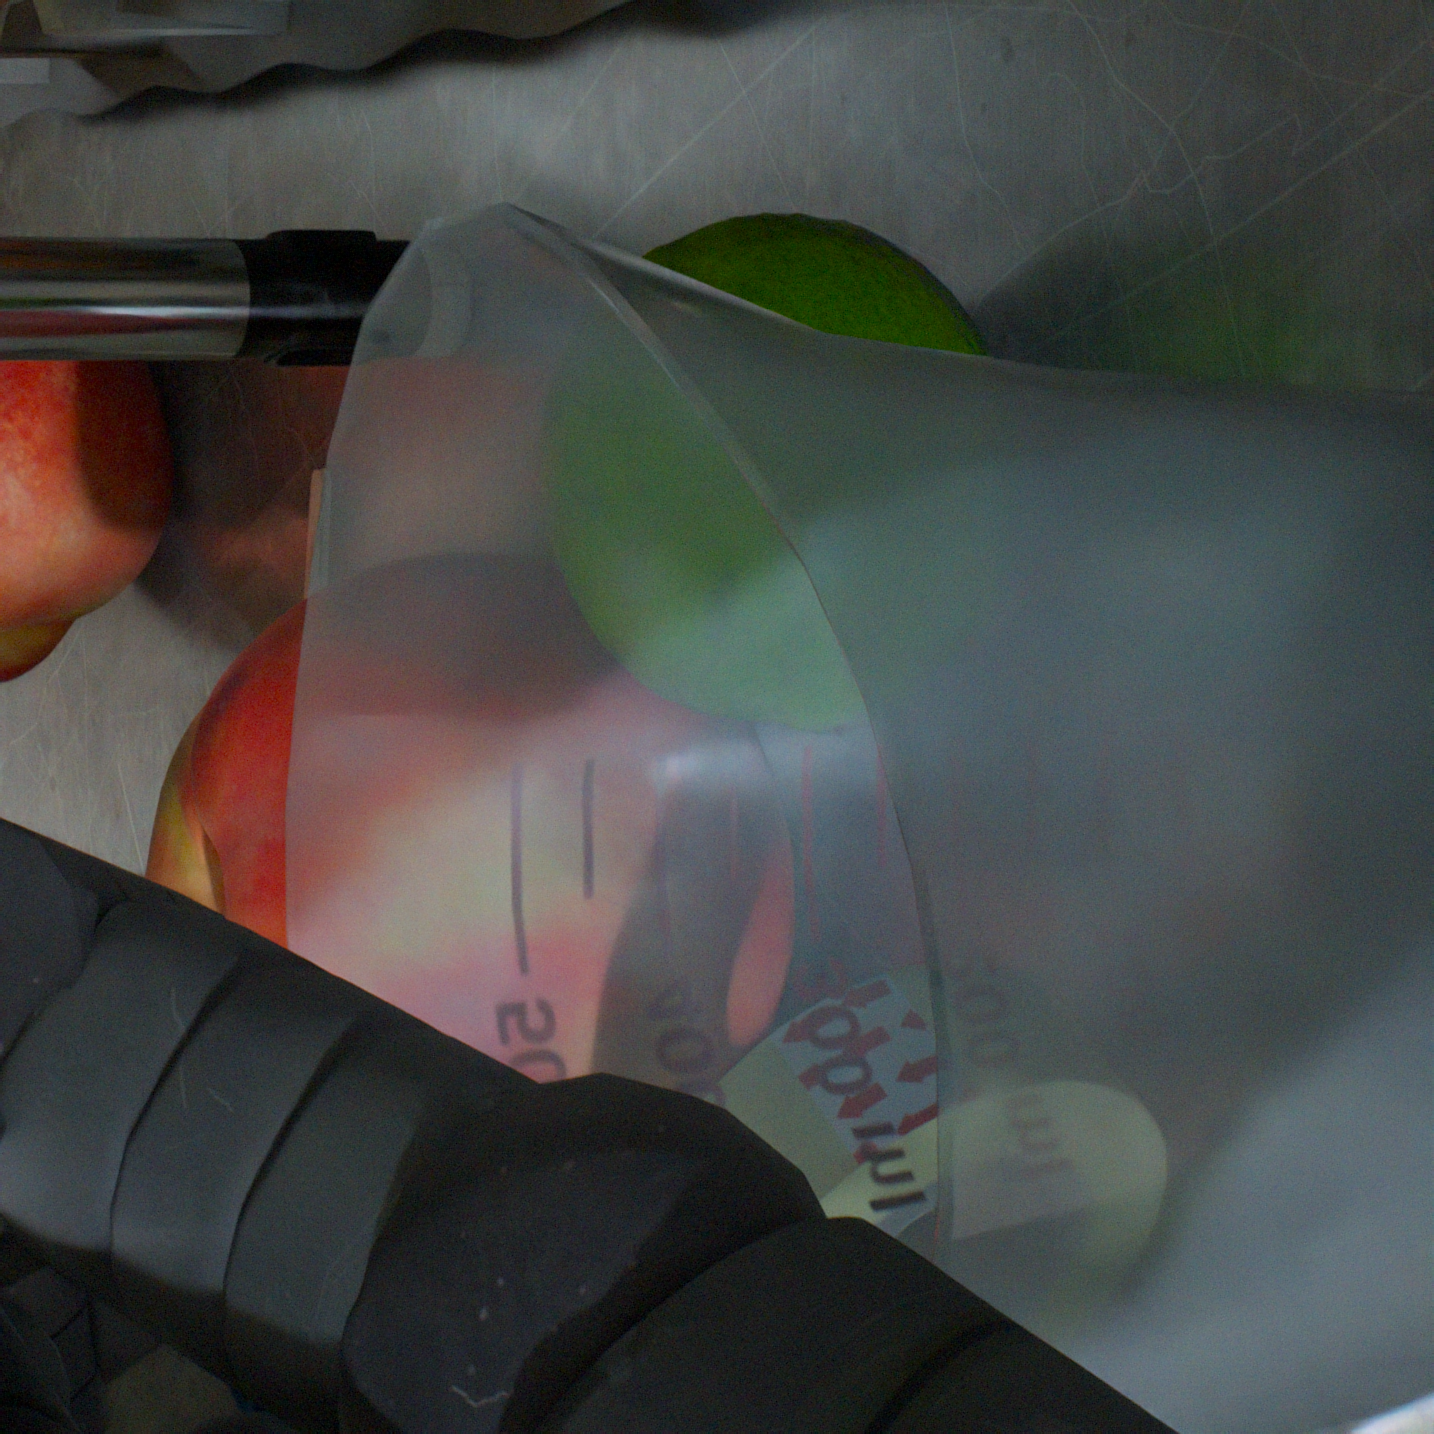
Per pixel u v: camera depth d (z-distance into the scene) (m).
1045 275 0.350
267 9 0.492
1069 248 0.346
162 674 0.590
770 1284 0.115
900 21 0.375
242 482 0.556
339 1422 0.124
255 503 0.551
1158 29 0.333
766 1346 0.112
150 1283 0.130
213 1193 0.128
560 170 0.451
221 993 0.135
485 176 0.473
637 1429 0.111
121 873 0.147
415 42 0.494
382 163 0.505
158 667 0.592
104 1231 0.133
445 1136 0.125
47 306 0.443
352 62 0.477
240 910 0.363
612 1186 0.119
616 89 0.437
